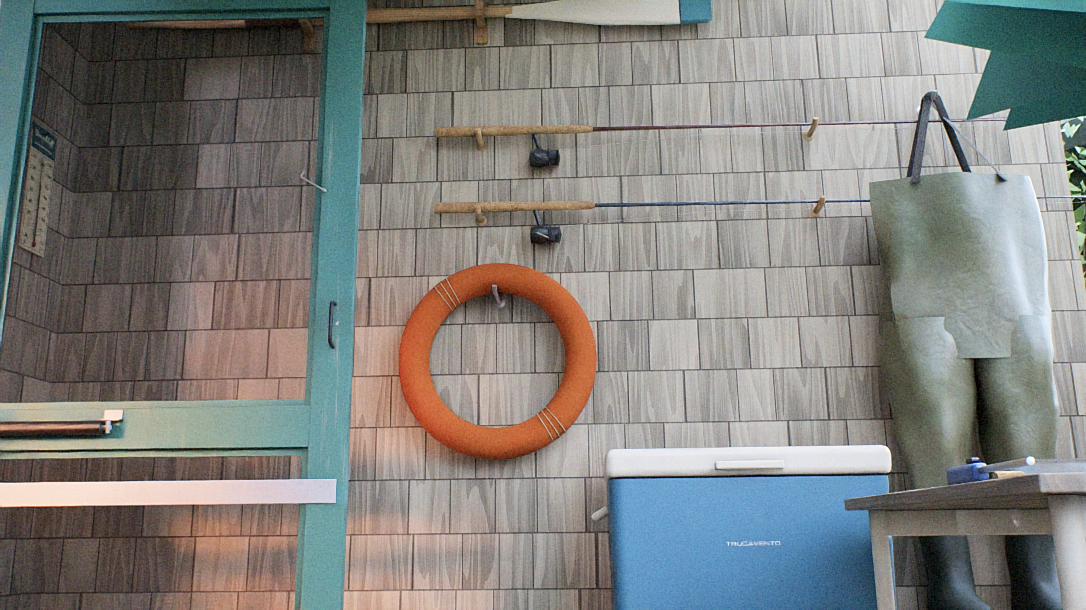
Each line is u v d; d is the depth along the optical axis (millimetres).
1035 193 2488
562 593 2309
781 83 2603
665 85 2620
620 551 1918
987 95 1952
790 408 2387
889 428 2362
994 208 2297
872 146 2544
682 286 2479
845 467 1923
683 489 1935
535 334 2469
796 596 1878
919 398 2212
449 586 2327
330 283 2127
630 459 1950
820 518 1908
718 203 2477
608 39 2664
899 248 2301
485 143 2604
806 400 2390
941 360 2218
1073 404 2352
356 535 2369
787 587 1882
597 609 2296
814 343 2424
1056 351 2386
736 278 2476
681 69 2629
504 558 2336
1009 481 1091
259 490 2015
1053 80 1802
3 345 2309
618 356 2443
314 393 2067
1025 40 1664
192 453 2056
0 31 2297
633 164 2569
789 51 2625
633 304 2474
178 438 2049
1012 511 1737
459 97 2645
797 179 2533
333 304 2083
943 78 2581
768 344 2430
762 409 2390
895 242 2308
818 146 2553
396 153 2614
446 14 2655
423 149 2613
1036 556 2135
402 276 2527
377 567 2348
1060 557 1041
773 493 1923
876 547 1733
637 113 2604
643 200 2542
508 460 2394
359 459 2415
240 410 2061
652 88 2620
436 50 2685
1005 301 2233
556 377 2439
